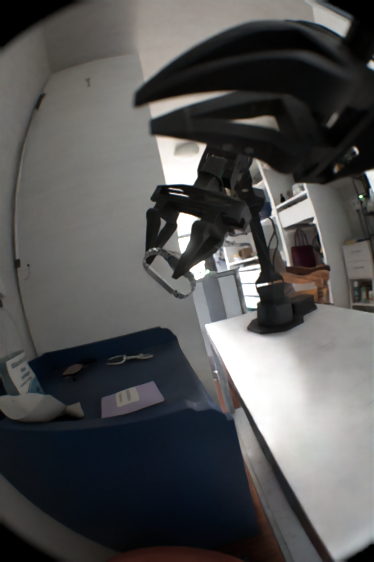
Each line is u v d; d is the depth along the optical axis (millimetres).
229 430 178
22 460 99
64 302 501
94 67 456
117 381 350
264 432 209
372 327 357
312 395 247
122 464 143
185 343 605
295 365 355
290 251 1839
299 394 263
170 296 593
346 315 495
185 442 164
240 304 1312
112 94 511
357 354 293
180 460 162
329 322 498
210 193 214
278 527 190
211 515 173
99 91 491
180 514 158
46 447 118
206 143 76
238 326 734
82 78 449
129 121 543
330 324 482
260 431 213
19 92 217
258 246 608
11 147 340
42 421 143
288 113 66
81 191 510
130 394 254
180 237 5223
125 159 548
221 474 176
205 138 71
